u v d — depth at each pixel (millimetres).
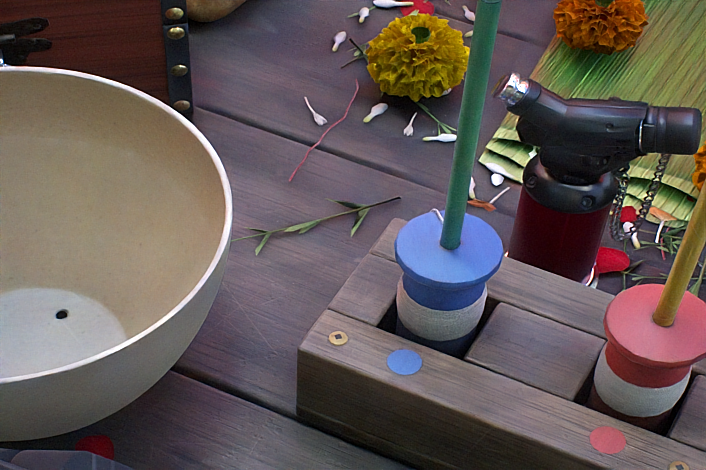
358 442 653
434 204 747
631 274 717
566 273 685
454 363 605
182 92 771
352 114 789
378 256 644
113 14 719
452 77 780
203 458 640
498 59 824
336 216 735
